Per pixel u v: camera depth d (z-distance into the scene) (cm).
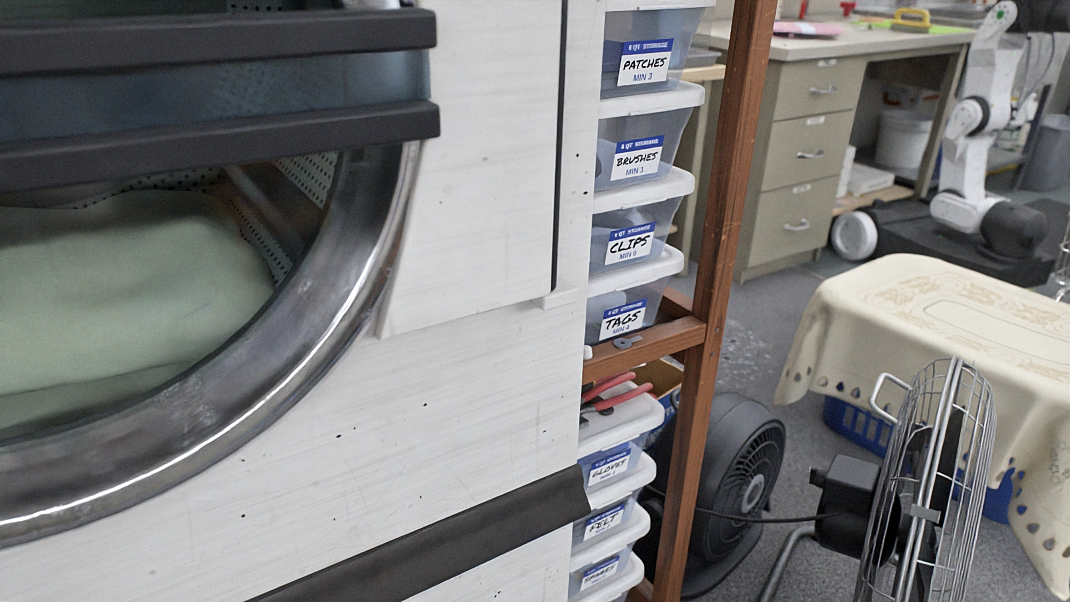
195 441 55.3
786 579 153.5
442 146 55.1
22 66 37.4
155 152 42.3
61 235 71.4
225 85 126.0
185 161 43.3
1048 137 378.6
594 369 92.9
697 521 136.7
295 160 125.4
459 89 53.9
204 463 55.7
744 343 240.9
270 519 67.0
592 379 93.4
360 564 74.5
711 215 96.4
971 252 270.8
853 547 118.7
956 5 373.6
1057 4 235.5
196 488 61.6
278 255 112.3
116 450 54.4
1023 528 154.8
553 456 85.2
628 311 99.8
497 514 82.3
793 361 194.3
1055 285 286.8
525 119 58.1
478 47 53.4
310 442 66.0
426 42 48.4
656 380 176.8
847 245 304.5
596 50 65.9
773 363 230.1
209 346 70.4
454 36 52.1
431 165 55.2
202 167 44.0
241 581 68.0
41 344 62.3
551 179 61.9
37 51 37.4
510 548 82.9
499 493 82.7
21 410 66.4
